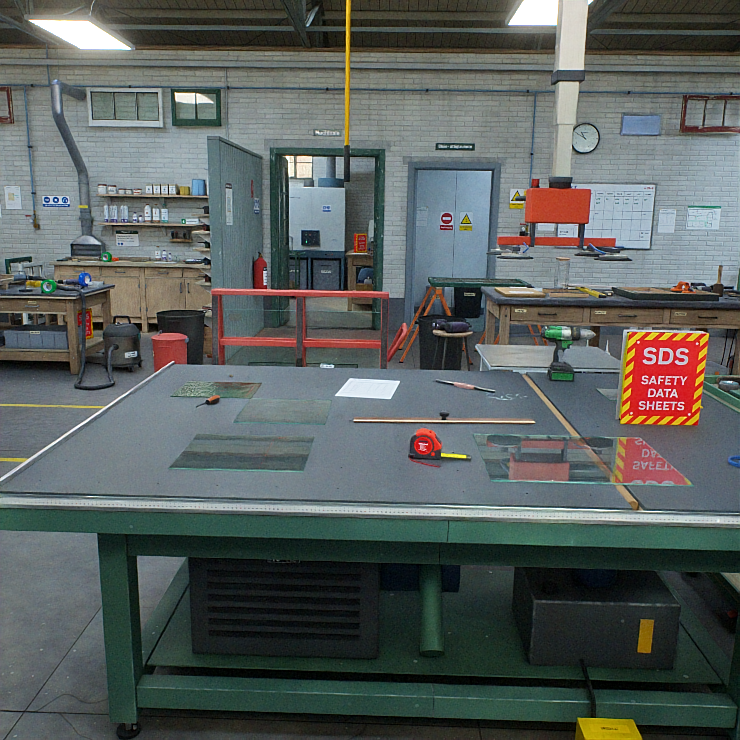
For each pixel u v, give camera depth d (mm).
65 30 6860
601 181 9126
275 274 9479
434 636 2129
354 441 2152
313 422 2342
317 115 9059
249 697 2058
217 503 1716
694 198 9135
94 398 5883
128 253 9495
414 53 8872
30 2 8614
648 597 2160
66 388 6196
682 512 1687
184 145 9184
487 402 2630
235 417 2384
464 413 2477
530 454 2061
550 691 2071
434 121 9036
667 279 9361
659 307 5597
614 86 8886
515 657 2220
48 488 1752
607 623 2140
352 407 2532
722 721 2029
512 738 2127
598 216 9204
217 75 8994
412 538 1725
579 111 8958
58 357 6714
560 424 2365
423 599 2206
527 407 2569
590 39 11508
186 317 6703
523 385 2904
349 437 2191
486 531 1716
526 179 9147
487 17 10711
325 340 3921
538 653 2168
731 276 9326
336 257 14214
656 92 8836
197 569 2143
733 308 5541
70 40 7263
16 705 2233
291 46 11941
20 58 9024
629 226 9219
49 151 9252
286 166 9757
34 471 1864
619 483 1838
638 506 1743
